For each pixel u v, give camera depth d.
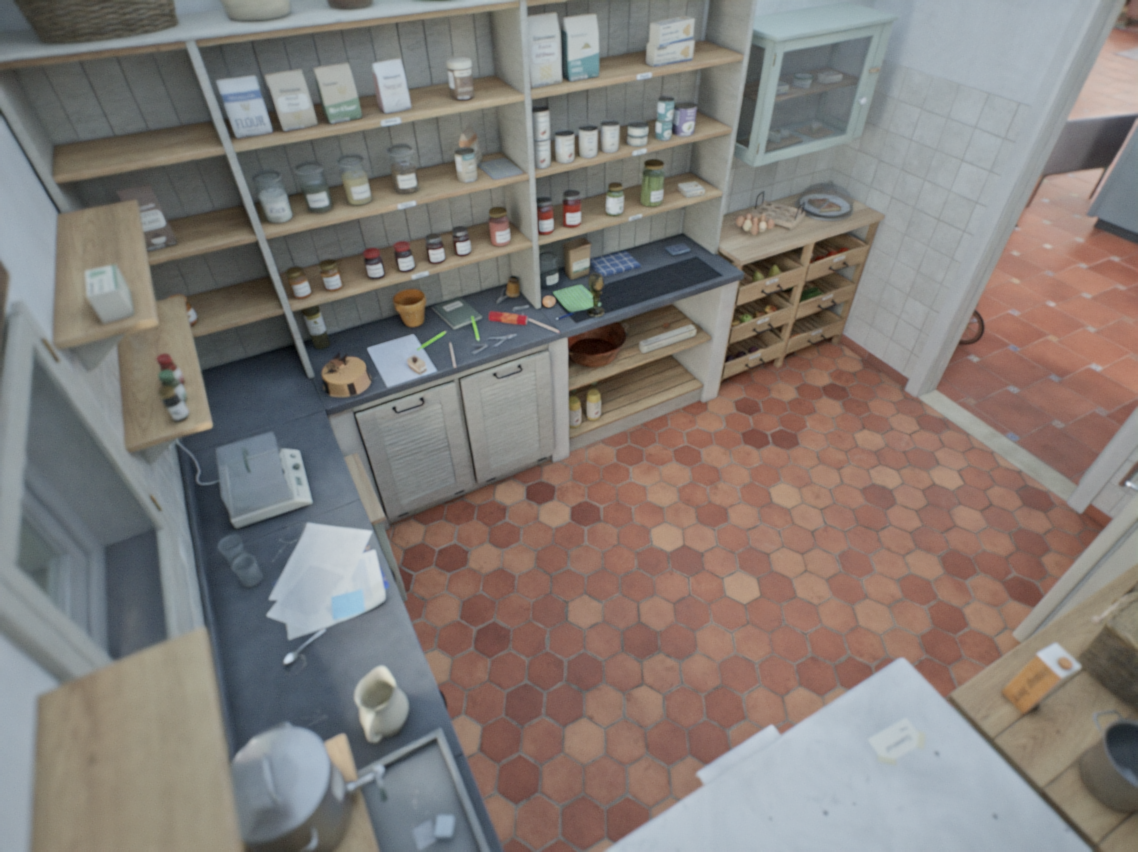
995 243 3.266
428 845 1.495
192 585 1.875
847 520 3.257
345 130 2.224
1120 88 8.013
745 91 3.088
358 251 2.786
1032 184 3.101
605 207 3.103
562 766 2.433
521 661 2.729
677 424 3.762
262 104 2.106
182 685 0.918
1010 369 4.112
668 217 3.511
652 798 2.354
